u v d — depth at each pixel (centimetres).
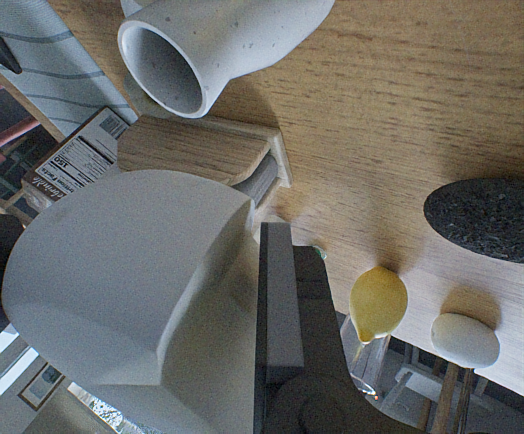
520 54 16.1
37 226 6.0
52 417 262.8
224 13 11.3
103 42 31.4
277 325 5.0
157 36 12.5
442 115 20.3
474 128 19.9
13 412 277.1
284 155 30.1
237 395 7.3
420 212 28.0
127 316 5.0
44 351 7.3
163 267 5.2
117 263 5.2
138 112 36.1
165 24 10.1
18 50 41.0
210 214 5.9
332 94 23.0
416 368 164.6
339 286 49.3
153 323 5.0
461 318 37.0
